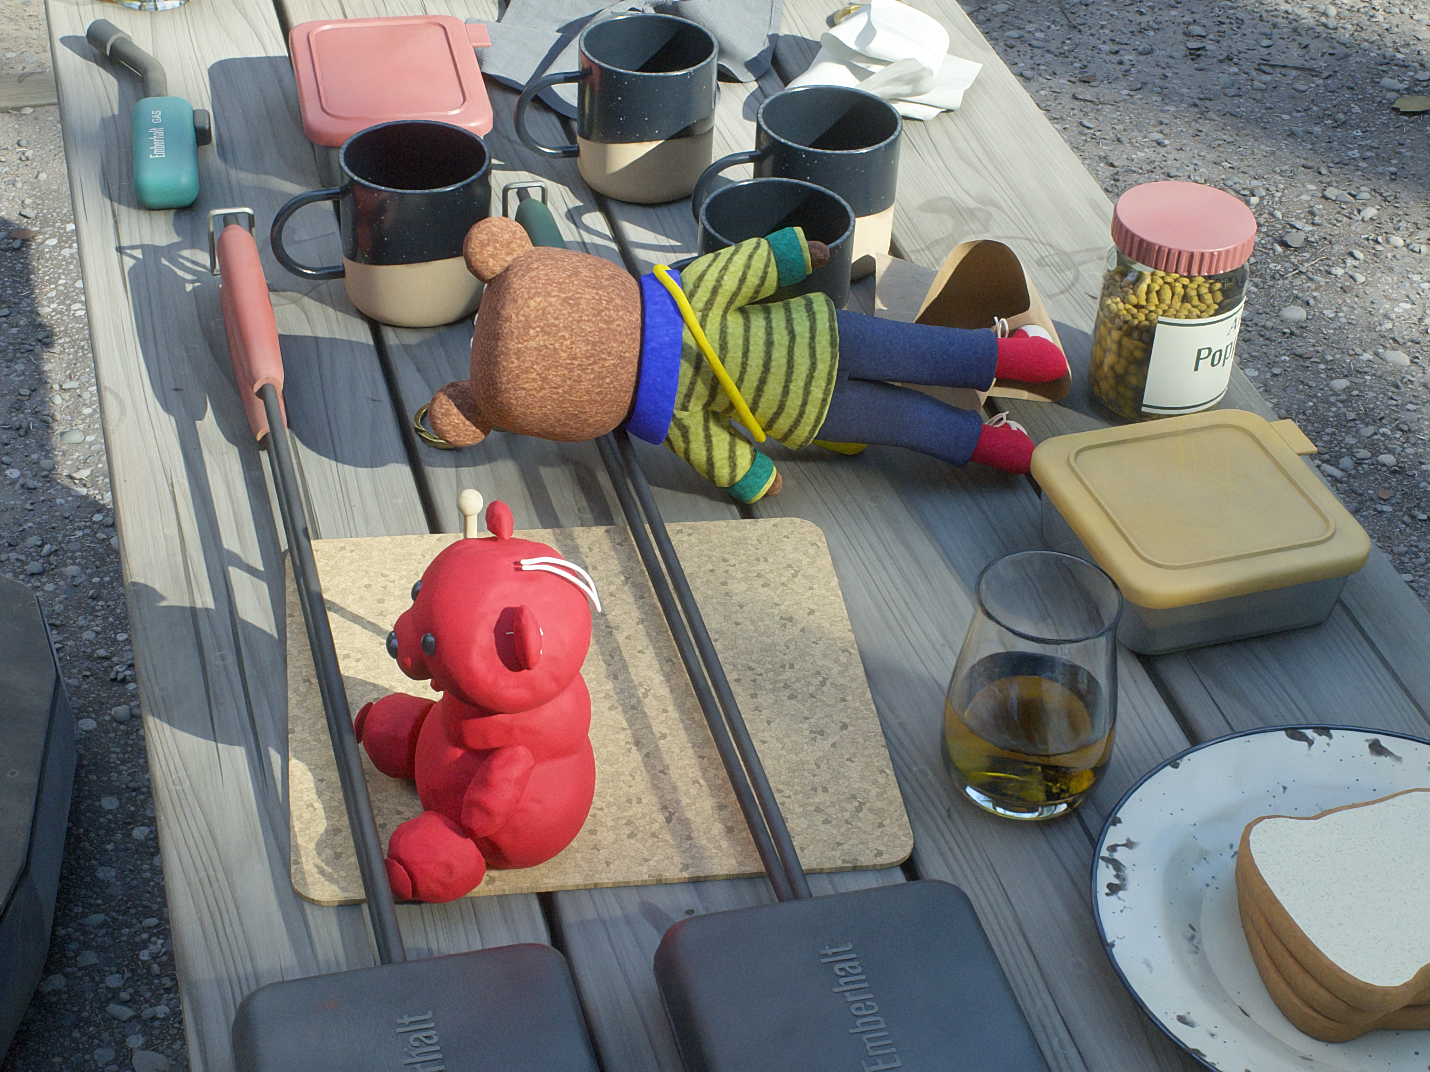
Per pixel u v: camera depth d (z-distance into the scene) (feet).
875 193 5.003
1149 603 4.094
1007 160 5.568
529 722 3.606
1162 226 4.561
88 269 5.037
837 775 3.934
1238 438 4.431
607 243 5.207
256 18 5.954
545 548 3.577
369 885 3.649
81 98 5.601
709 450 4.415
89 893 7.055
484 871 3.662
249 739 3.956
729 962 3.425
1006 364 4.459
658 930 3.670
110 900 7.048
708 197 4.749
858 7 6.116
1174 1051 3.530
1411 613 4.345
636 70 5.432
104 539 8.349
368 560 4.311
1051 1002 3.593
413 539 4.363
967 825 3.875
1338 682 4.188
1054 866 3.812
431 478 4.531
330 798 3.841
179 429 4.613
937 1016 3.367
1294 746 3.966
